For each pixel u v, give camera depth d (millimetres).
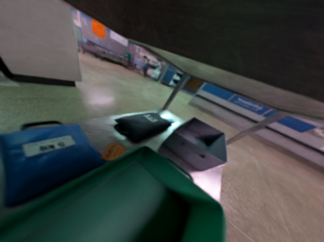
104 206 223
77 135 303
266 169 1155
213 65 196
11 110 593
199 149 373
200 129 713
